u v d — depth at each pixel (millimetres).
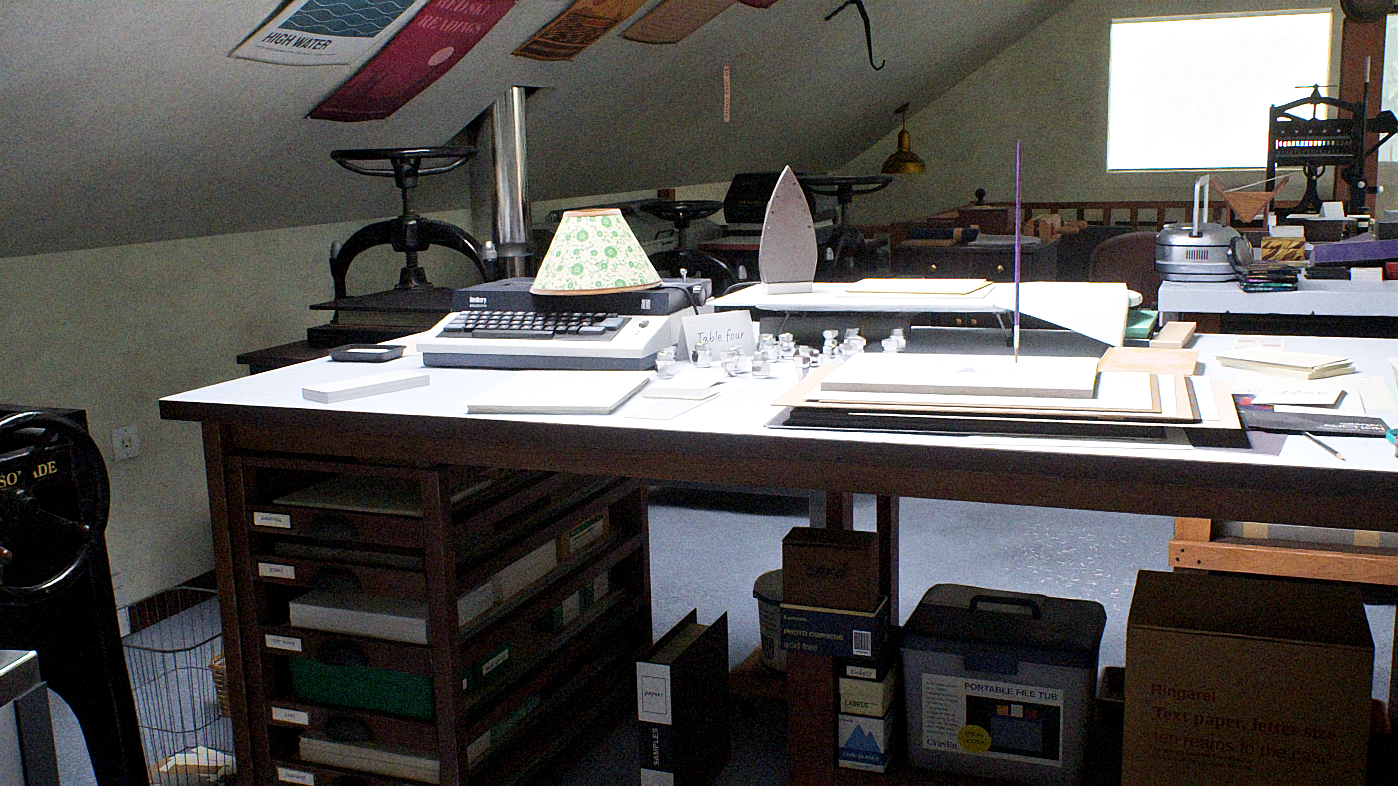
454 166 3321
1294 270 3242
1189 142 8545
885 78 7306
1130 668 2241
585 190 5660
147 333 3451
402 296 3258
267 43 2825
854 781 2448
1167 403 1759
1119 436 1717
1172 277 3500
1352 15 6925
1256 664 2163
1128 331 2394
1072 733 2321
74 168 2842
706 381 2186
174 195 3269
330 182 3814
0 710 820
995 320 5527
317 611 2277
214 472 2263
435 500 2107
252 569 2278
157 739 2805
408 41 3215
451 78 3632
